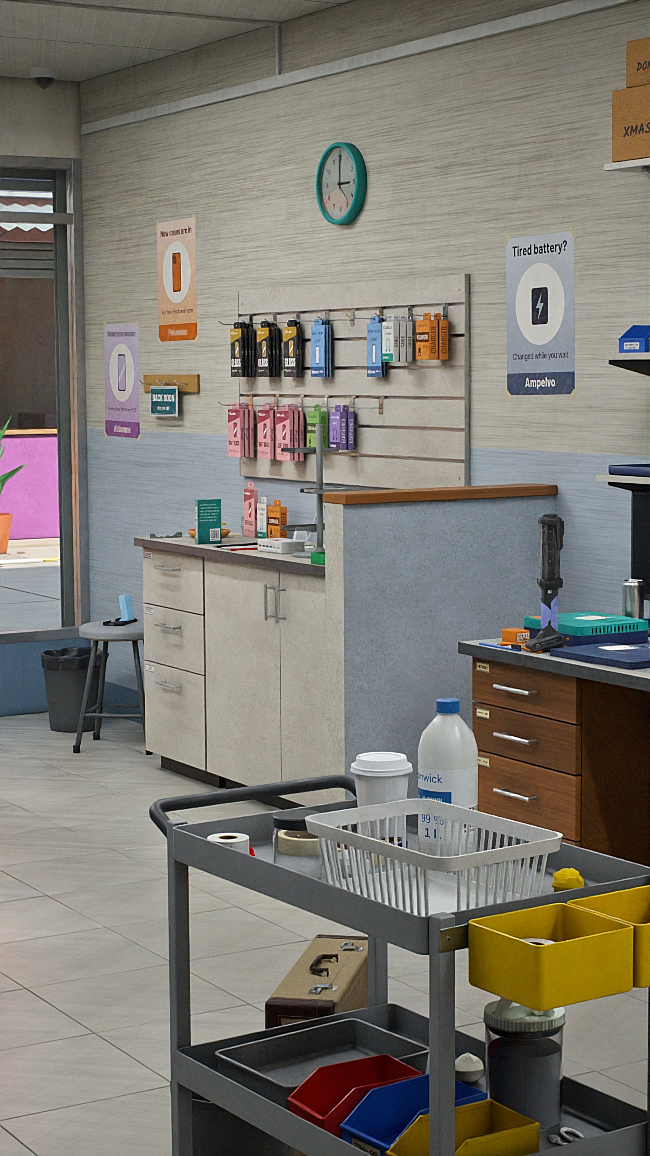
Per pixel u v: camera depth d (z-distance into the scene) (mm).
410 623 5996
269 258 7632
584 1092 2888
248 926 5599
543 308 6221
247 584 7047
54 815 7014
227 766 7252
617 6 5845
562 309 6142
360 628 5909
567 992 2423
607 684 5147
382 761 3080
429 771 2944
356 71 7044
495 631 6155
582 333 6067
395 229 6893
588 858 2849
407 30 6763
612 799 5187
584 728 5121
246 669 7089
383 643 5953
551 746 5199
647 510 5626
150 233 8464
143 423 8624
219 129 7905
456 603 6073
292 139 7439
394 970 5179
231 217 7864
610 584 6024
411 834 3157
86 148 8948
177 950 3040
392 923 2557
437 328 6579
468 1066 3004
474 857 2561
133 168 8564
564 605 6219
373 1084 2810
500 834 2758
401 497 5925
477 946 2491
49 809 7110
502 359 6417
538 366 6259
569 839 5175
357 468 7153
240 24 7504
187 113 8123
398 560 5956
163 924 5626
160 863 6321
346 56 7093
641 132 5331
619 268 5905
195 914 5727
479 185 6468
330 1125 2780
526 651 5280
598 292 5992
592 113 5968
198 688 7409
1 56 8224
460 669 6101
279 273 7576
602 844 5182
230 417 7768
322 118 7253
